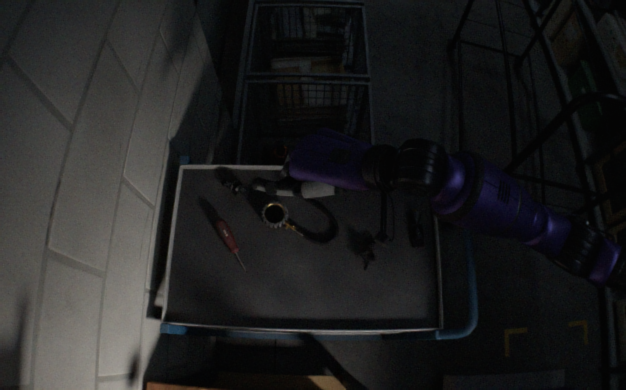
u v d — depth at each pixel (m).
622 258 0.682
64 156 0.622
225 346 1.781
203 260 1.047
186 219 1.086
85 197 0.696
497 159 2.117
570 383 1.674
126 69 0.843
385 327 0.986
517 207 0.687
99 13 0.682
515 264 1.909
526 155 1.143
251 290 1.020
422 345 1.779
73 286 0.649
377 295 1.015
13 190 0.483
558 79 2.339
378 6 2.515
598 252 0.724
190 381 1.149
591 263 0.734
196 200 1.105
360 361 1.758
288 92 1.992
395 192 1.114
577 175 2.088
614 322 1.663
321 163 0.771
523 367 1.722
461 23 2.106
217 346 1.780
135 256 0.934
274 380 1.511
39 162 0.547
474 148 2.139
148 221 1.019
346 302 1.010
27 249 0.517
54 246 0.591
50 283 0.576
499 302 1.842
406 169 0.660
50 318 0.567
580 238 0.738
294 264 1.044
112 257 0.812
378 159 0.706
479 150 2.135
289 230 1.076
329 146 0.788
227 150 2.020
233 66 2.328
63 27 0.567
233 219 1.087
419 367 1.743
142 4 0.880
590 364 1.701
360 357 1.765
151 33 0.962
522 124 2.201
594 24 1.772
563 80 2.192
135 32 0.864
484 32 2.459
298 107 1.972
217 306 1.005
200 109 1.488
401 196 1.110
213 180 1.126
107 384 0.744
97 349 0.721
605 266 0.697
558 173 2.091
